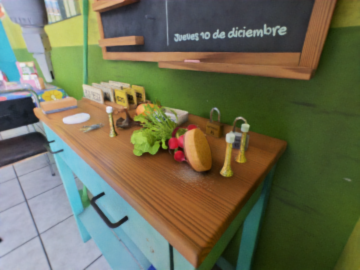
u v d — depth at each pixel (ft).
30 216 4.018
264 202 1.673
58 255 3.247
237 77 1.654
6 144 3.925
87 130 1.709
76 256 3.220
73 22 3.662
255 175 1.107
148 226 0.990
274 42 1.299
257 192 1.505
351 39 1.098
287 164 1.578
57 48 4.788
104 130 1.761
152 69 2.431
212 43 1.633
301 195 1.576
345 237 1.445
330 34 1.151
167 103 2.430
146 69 2.518
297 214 1.652
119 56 2.684
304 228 1.648
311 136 1.389
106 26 2.733
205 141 1.193
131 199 0.971
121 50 2.653
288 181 1.617
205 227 0.791
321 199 1.476
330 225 1.492
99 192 1.493
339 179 1.351
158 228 0.846
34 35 1.872
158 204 0.913
